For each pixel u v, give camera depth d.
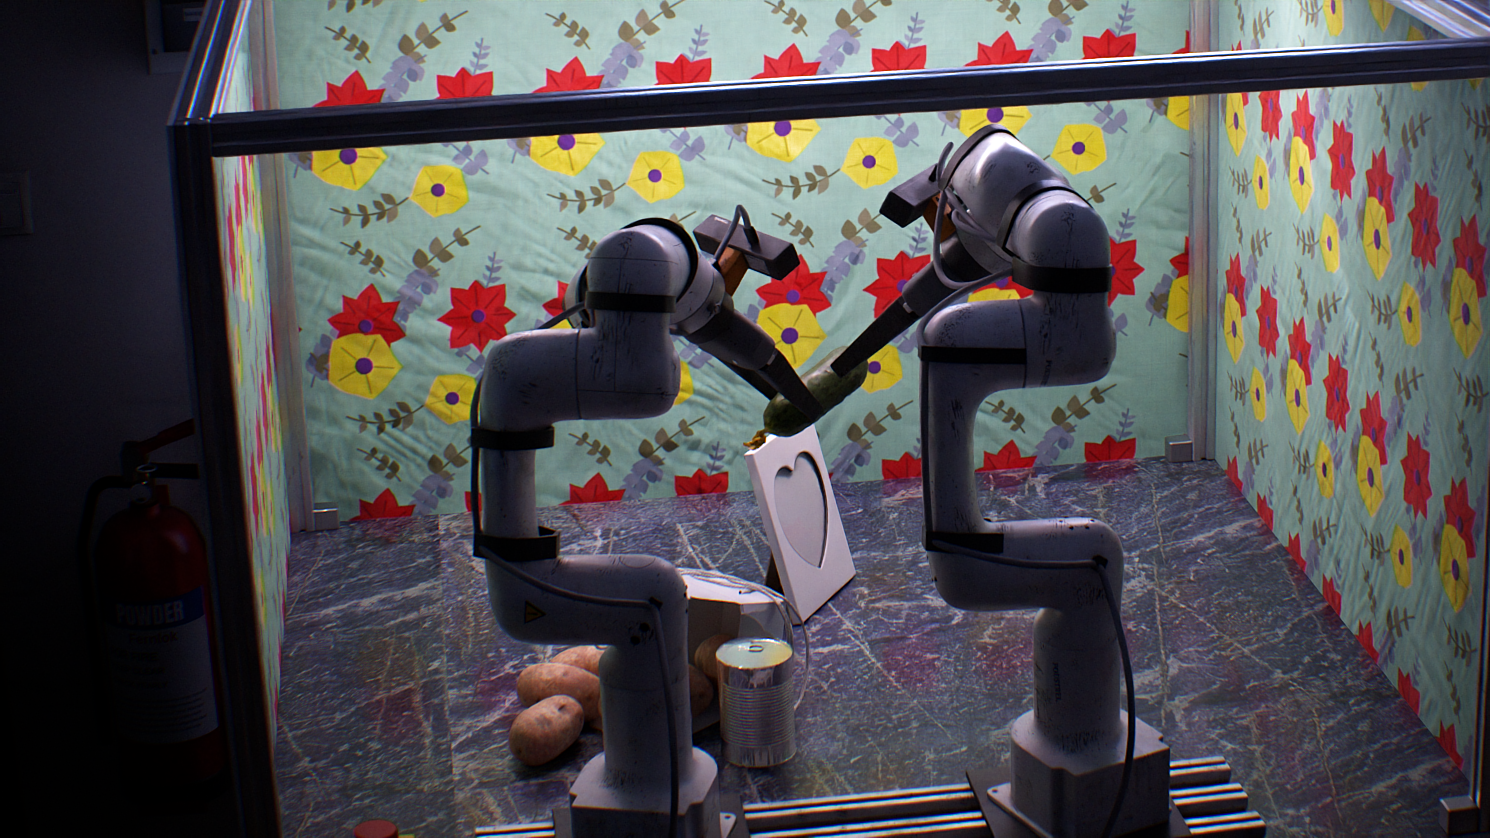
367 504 3.464
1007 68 2.386
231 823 3.806
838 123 3.449
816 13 3.411
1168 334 3.593
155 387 3.638
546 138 3.391
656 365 2.473
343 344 3.409
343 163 3.355
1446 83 2.696
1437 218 2.745
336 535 3.418
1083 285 2.525
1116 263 3.556
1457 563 2.743
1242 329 3.455
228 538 2.356
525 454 2.490
